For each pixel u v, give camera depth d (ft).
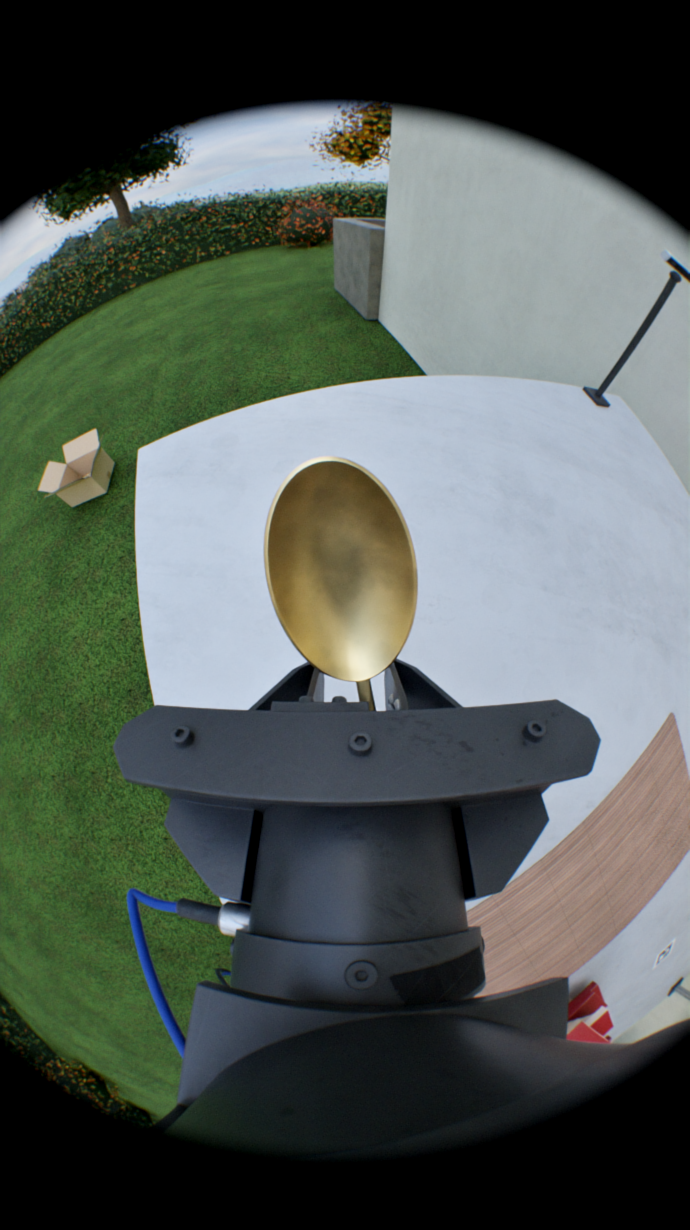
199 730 0.202
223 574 1.176
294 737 0.199
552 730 0.188
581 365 2.012
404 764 0.180
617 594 1.152
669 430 1.422
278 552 0.332
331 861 0.177
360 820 0.198
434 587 1.157
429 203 1.665
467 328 3.384
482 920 0.865
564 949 0.774
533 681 1.079
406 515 1.222
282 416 1.357
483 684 1.080
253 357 5.572
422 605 1.143
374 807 0.206
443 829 0.212
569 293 1.439
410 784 0.169
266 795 0.166
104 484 4.630
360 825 0.195
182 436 1.352
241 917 0.200
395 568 0.362
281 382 5.283
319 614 0.402
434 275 3.123
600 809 0.943
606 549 1.201
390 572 0.370
